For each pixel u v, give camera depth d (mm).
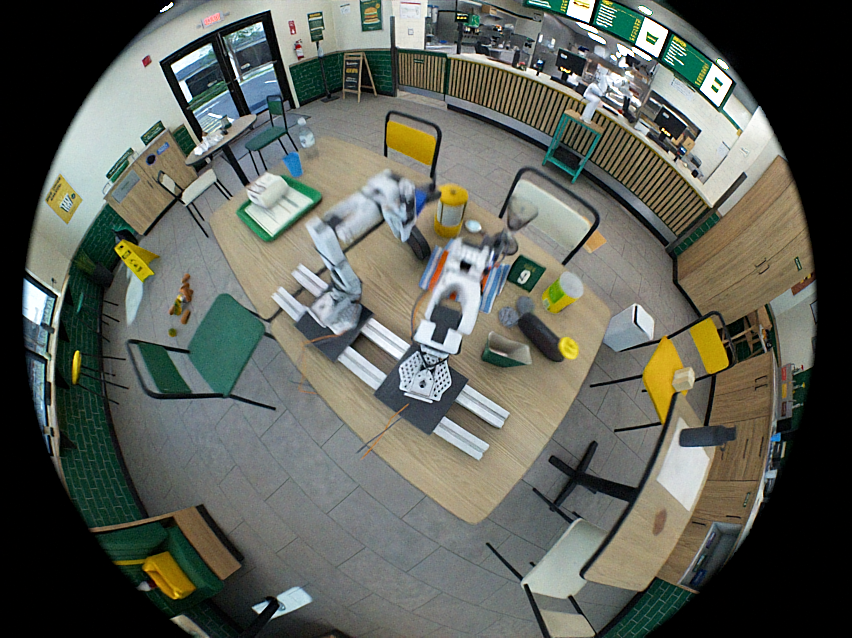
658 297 1498
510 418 493
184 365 1192
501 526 913
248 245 674
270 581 629
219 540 643
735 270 775
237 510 847
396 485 1024
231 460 987
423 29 1873
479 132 2313
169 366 585
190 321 1329
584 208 1851
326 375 524
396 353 509
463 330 274
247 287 610
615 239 1722
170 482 800
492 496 420
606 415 1143
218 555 527
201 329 844
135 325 1277
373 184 353
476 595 690
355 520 926
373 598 677
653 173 1350
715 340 561
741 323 1025
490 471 445
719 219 908
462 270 347
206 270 1510
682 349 1299
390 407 459
